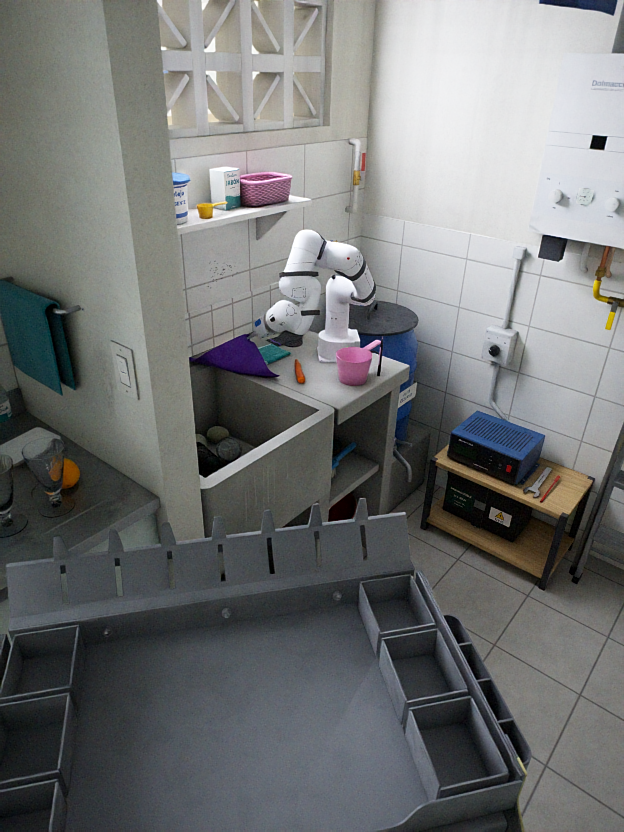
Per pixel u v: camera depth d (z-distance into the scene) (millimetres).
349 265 1772
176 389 1258
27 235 1288
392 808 737
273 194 1947
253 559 974
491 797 715
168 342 1197
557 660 2072
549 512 2195
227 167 1883
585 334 2193
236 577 968
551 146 1894
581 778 1730
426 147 2311
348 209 2489
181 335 1218
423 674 896
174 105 1867
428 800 745
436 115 2239
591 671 2038
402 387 2454
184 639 943
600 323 2145
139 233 1060
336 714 841
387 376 2003
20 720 800
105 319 1215
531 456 2332
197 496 1431
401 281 2607
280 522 1768
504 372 2459
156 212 1072
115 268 1122
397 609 1002
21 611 903
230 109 1928
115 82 934
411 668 904
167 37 1720
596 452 2339
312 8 2072
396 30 2213
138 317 1136
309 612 996
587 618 2234
